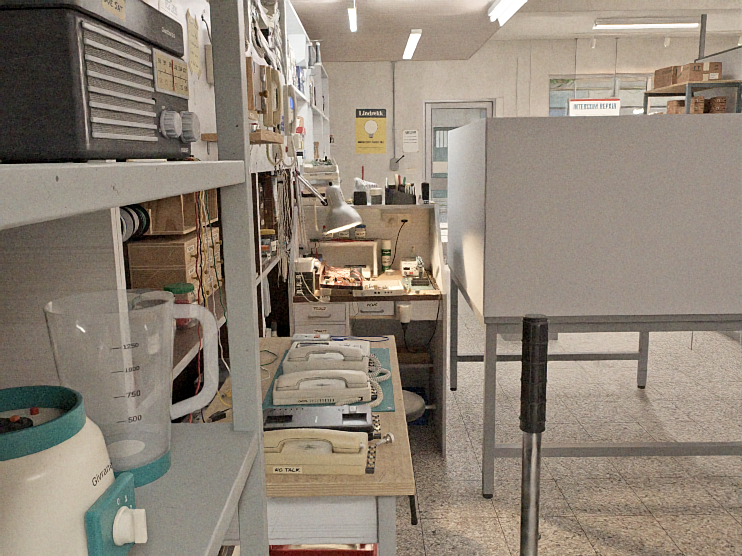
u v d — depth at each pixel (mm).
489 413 2630
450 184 3626
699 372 4201
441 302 2960
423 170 9082
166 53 701
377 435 1237
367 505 1136
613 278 2509
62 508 513
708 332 5131
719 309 2525
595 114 8887
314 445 1130
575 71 8823
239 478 765
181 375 2108
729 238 2476
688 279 2506
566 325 2561
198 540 635
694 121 2402
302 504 1136
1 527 488
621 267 2501
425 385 3694
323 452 1103
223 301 1822
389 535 1113
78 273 968
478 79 8865
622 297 2522
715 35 8702
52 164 329
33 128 520
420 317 2972
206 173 633
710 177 2437
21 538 493
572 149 2426
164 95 692
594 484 2798
